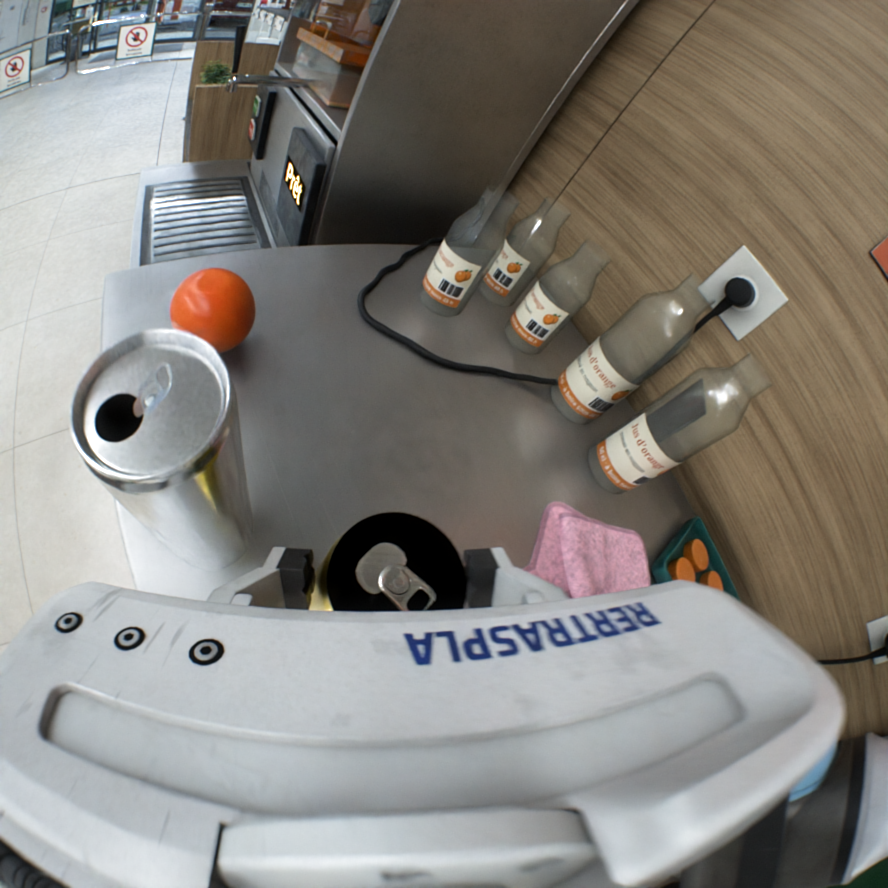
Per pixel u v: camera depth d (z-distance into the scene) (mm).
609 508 381
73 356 892
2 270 781
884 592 237
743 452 387
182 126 1769
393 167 406
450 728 54
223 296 223
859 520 270
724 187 306
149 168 530
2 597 488
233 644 65
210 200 538
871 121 124
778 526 362
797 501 337
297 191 408
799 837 51
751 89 218
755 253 309
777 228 277
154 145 1551
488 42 276
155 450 88
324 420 286
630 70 315
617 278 462
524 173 513
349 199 421
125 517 185
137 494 83
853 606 275
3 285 774
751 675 57
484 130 404
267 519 232
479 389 378
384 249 428
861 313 230
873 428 245
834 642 294
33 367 789
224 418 98
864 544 265
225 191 566
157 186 497
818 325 276
